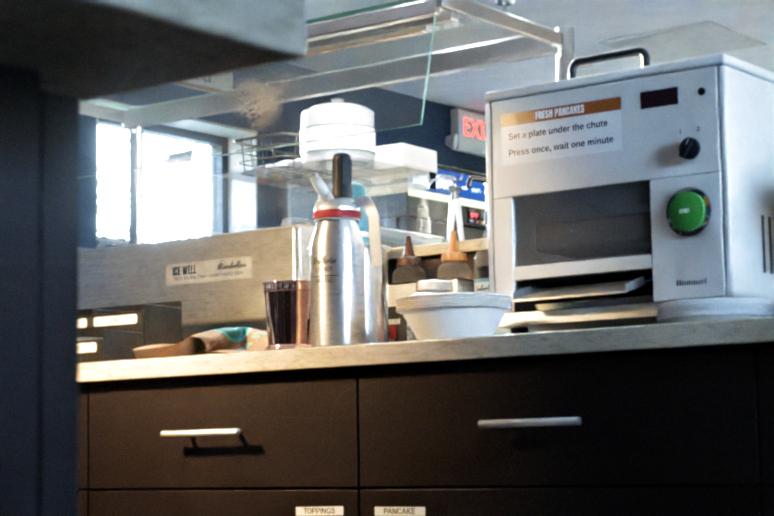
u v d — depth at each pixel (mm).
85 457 2801
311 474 2524
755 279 2434
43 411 609
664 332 2176
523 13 6742
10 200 602
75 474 618
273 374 2609
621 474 2225
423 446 2411
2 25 552
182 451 2677
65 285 622
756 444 2119
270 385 2583
